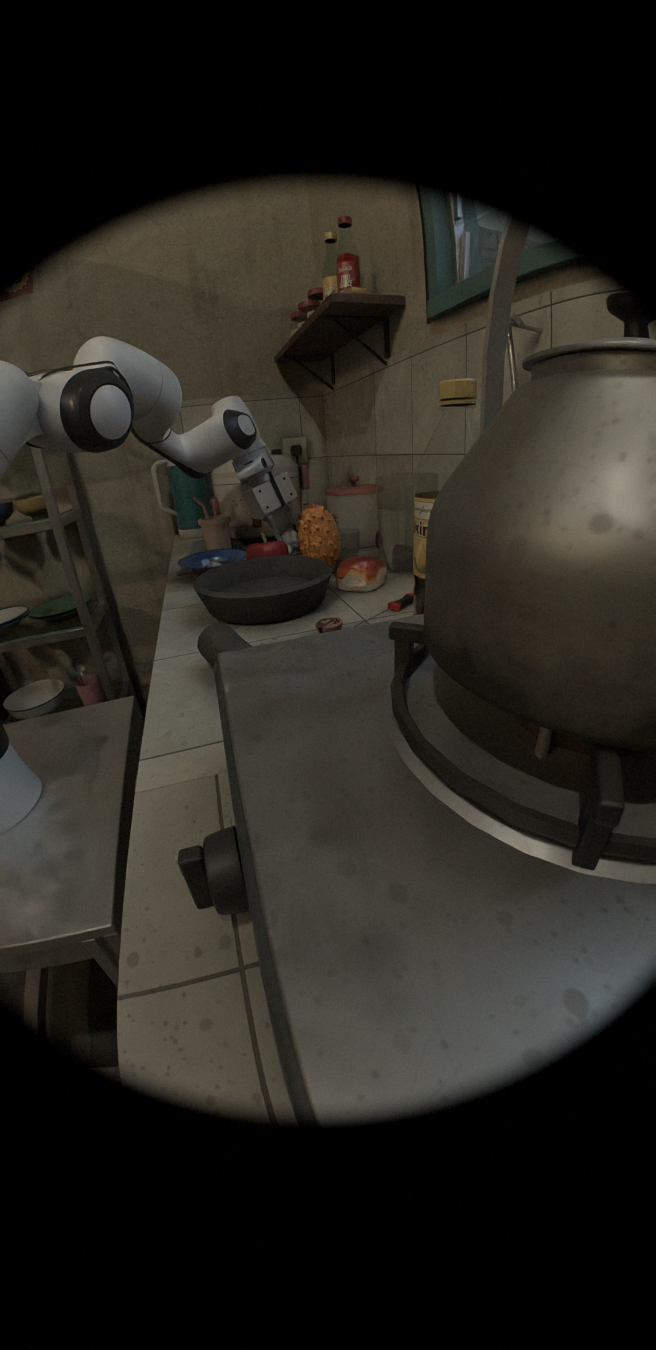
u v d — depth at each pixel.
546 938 0.112
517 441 0.135
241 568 0.735
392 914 0.125
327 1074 0.087
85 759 0.622
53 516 1.048
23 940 0.360
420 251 0.693
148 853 0.259
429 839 0.150
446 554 0.159
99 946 0.388
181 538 1.335
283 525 1.150
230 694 0.254
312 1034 0.096
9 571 1.313
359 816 0.162
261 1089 0.142
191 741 0.364
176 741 0.366
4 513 1.079
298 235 1.141
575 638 0.121
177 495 1.265
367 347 0.890
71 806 0.532
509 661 0.141
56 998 0.800
